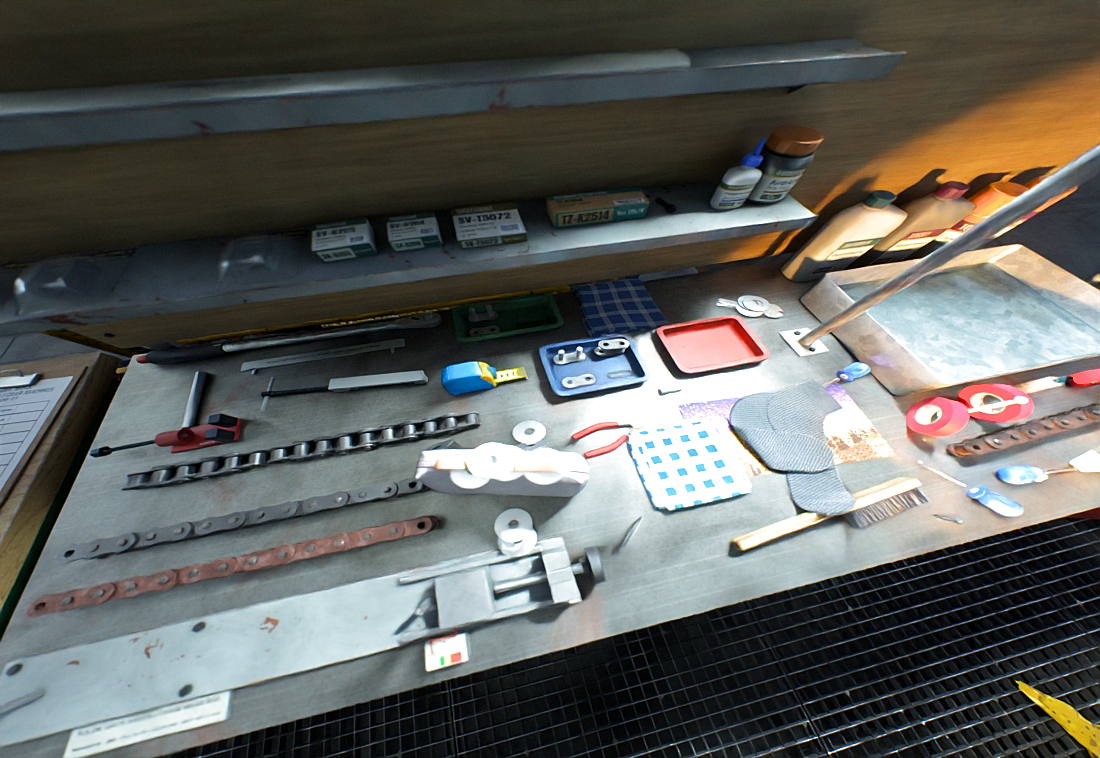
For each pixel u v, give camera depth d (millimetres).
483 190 465
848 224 598
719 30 347
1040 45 431
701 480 500
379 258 425
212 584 436
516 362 628
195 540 464
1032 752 902
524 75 309
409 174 423
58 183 357
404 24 297
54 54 272
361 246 409
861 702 954
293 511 452
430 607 412
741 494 484
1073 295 642
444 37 310
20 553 478
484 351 642
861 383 603
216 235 449
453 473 398
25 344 1652
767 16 344
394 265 417
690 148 469
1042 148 613
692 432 540
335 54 306
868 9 356
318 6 277
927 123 509
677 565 448
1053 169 678
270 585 435
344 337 661
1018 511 461
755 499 494
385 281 418
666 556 453
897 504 475
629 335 664
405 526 445
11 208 370
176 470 517
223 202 410
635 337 661
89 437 617
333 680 385
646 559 451
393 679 385
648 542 463
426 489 502
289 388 597
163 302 379
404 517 480
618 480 509
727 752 1288
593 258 650
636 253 662
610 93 320
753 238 693
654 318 682
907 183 629
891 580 1115
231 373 615
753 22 347
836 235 620
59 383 599
